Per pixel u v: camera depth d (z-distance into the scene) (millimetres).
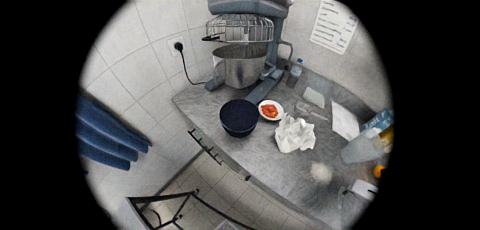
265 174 275
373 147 257
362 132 319
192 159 1084
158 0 177
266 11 193
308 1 237
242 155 315
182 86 538
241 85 389
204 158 1162
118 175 376
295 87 522
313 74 490
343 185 208
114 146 285
